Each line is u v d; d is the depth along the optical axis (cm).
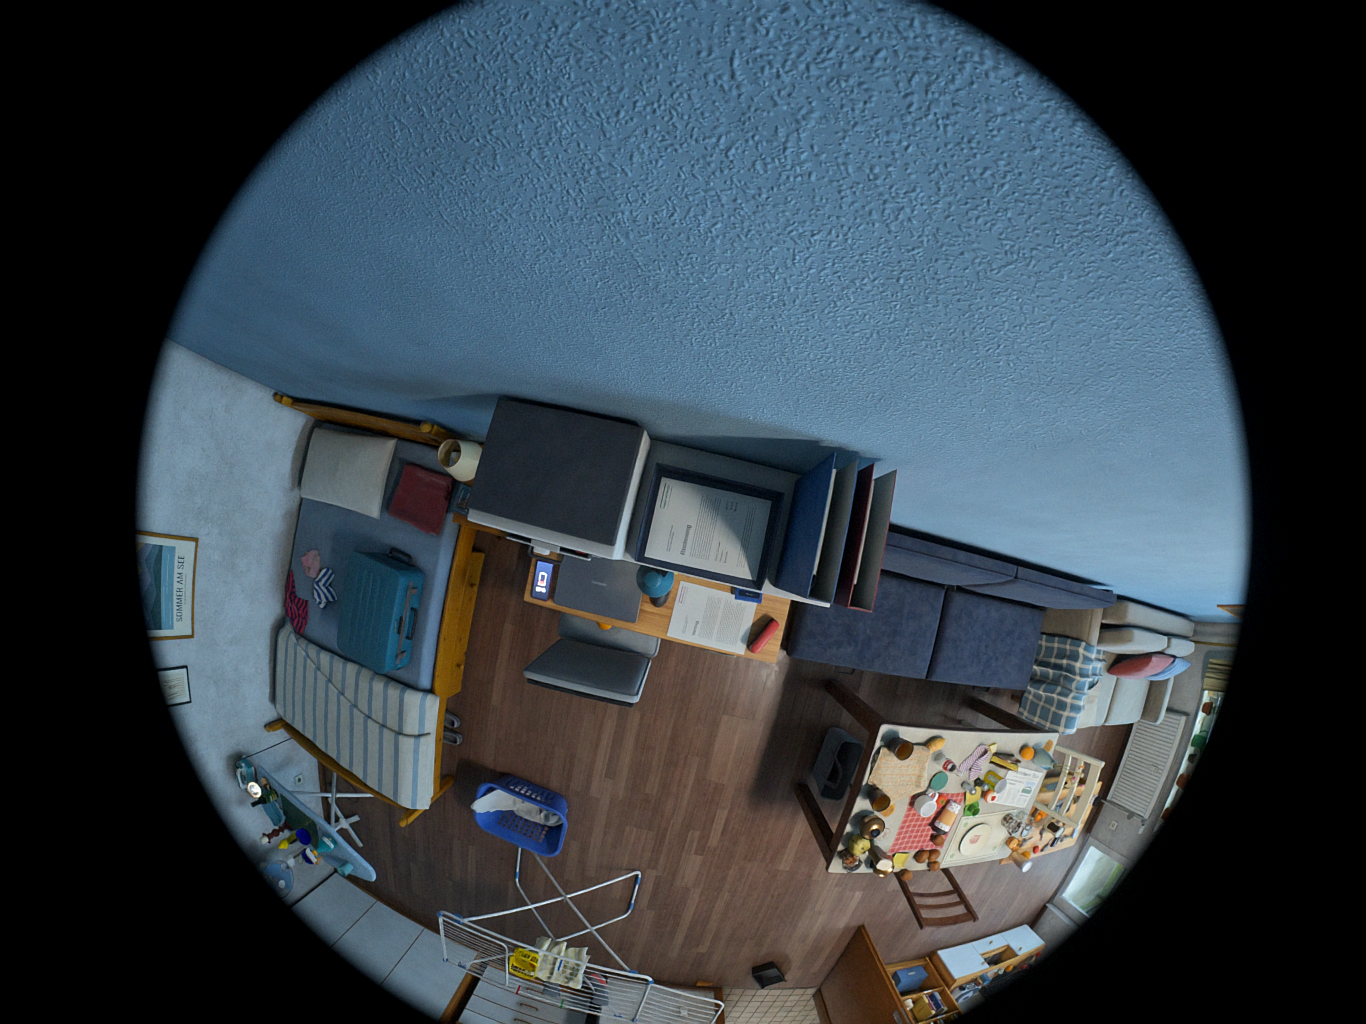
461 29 11.6
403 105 17.5
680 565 106.6
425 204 30.8
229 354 90.1
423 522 179.7
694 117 20.5
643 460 103.4
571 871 206.5
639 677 149.3
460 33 12.0
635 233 34.3
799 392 61.4
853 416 64.4
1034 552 123.3
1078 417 39.5
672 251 36.1
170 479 88.0
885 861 123.4
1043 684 184.0
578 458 94.3
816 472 88.5
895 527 149.5
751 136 21.4
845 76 14.8
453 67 15.0
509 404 95.5
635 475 97.1
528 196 30.3
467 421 140.6
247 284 42.7
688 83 17.7
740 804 212.8
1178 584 93.5
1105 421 37.1
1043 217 18.2
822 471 83.7
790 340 47.6
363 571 159.4
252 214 24.4
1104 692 177.3
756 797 213.2
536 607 223.4
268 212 25.5
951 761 135.7
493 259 41.0
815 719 218.1
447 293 49.9
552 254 39.3
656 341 56.0
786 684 220.1
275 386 140.4
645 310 48.3
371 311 57.1
